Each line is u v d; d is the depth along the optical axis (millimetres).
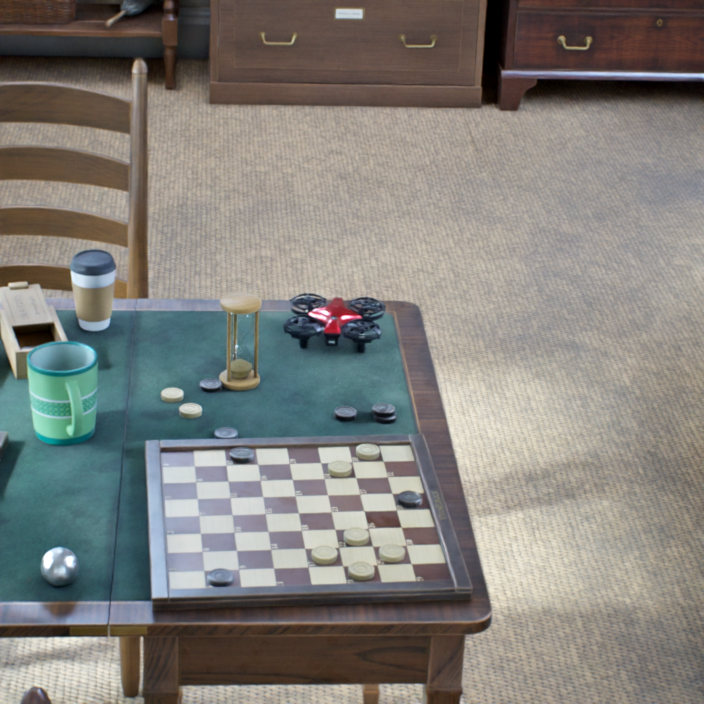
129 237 3183
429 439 2444
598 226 5077
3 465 2340
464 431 3989
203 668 2114
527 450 3924
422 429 2468
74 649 3221
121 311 2763
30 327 2674
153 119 5732
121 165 3157
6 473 2323
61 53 6276
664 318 4551
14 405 2485
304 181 5301
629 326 4502
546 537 3613
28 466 2340
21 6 5905
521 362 4302
